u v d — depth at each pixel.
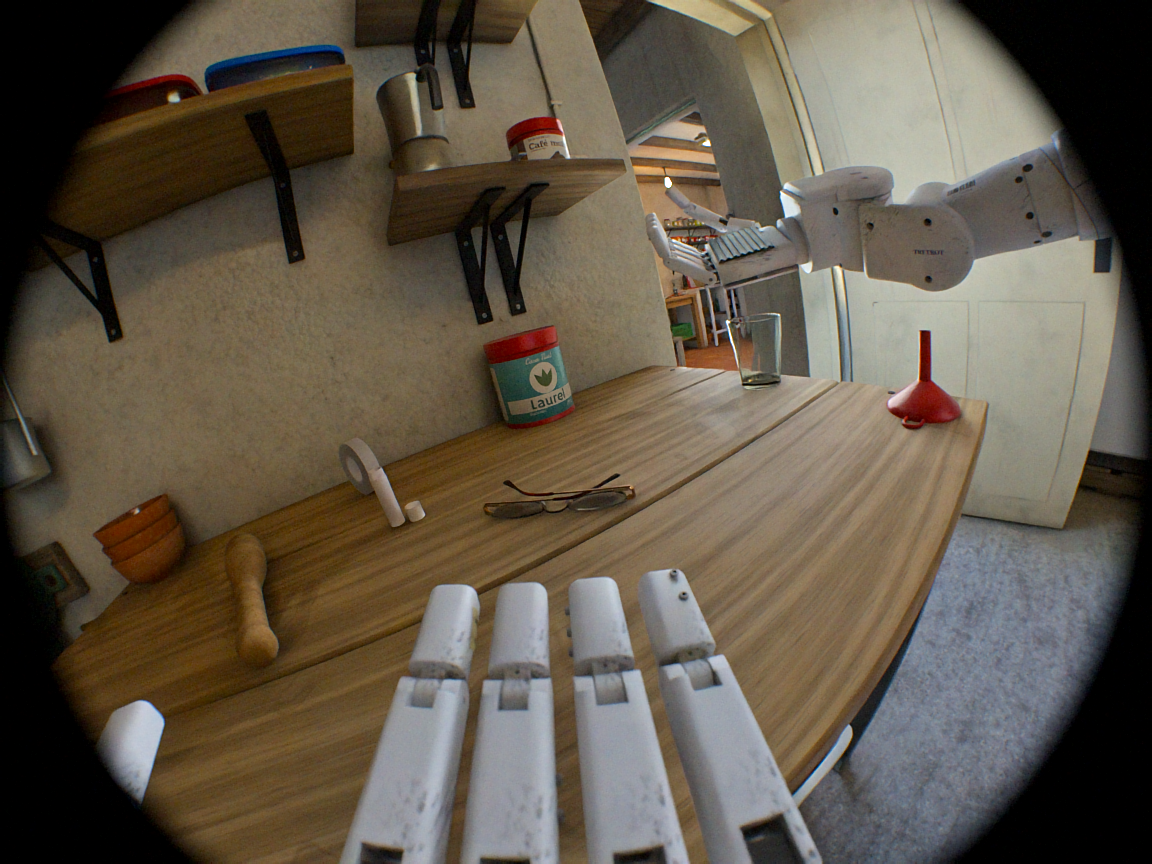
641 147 3.512
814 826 0.442
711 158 4.122
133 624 0.225
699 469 0.321
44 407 0.258
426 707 0.067
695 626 0.084
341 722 0.142
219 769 0.104
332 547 0.332
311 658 0.188
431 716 0.061
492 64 0.502
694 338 5.349
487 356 0.548
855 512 0.207
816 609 0.154
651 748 0.054
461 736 0.065
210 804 0.086
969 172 0.658
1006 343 0.766
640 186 4.975
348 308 0.497
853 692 0.107
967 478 0.189
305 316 0.467
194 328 0.380
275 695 0.157
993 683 0.503
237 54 0.297
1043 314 0.641
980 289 0.782
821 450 0.291
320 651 0.194
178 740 0.115
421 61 0.439
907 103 0.691
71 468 0.290
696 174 4.841
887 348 1.115
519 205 0.488
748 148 1.462
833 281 1.217
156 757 0.102
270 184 0.392
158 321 0.347
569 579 0.229
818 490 0.242
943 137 0.666
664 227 5.298
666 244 0.331
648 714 0.062
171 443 0.383
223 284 0.392
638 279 0.731
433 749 0.054
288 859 0.072
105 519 0.326
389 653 0.190
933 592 0.836
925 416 0.272
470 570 0.260
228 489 0.441
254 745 0.122
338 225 0.461
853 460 0.261
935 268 0.225
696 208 0.394
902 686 0.637
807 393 0.420
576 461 0.402
